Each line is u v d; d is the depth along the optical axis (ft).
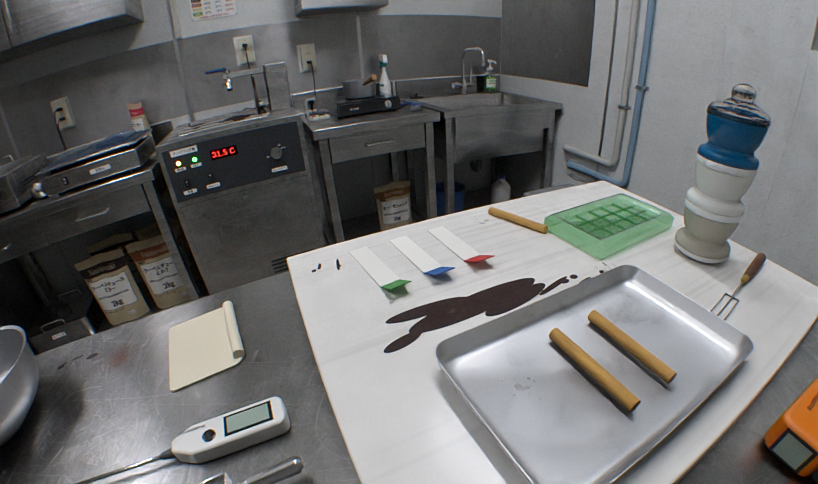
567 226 1.784
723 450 0.891
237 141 3.884
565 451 0.816
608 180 5.715
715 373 0.993
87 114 3.883
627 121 5.150
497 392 0.963
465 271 1.449
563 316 1.218
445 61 6.602
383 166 7.085
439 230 1.727
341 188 6.856
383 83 5.872
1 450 0.720
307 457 0.894
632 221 1.853
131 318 4.487
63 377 1.017
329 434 0.958
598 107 5.521
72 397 0.951
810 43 2.628
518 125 5.889
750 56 3.211
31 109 3.326
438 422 0.892
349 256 1.544
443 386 0.987
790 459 0.796
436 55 6.453
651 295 1.301
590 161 6.063
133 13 3.278
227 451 0.864
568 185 5.872
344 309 1.252
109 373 1.063
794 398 1.011
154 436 0.887
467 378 1.003
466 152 5.801
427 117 5.004
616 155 5.428
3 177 2.529
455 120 5.286
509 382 0.991
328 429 0.971
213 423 0.888
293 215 4.759
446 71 6.720
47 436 0.808
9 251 2.806
